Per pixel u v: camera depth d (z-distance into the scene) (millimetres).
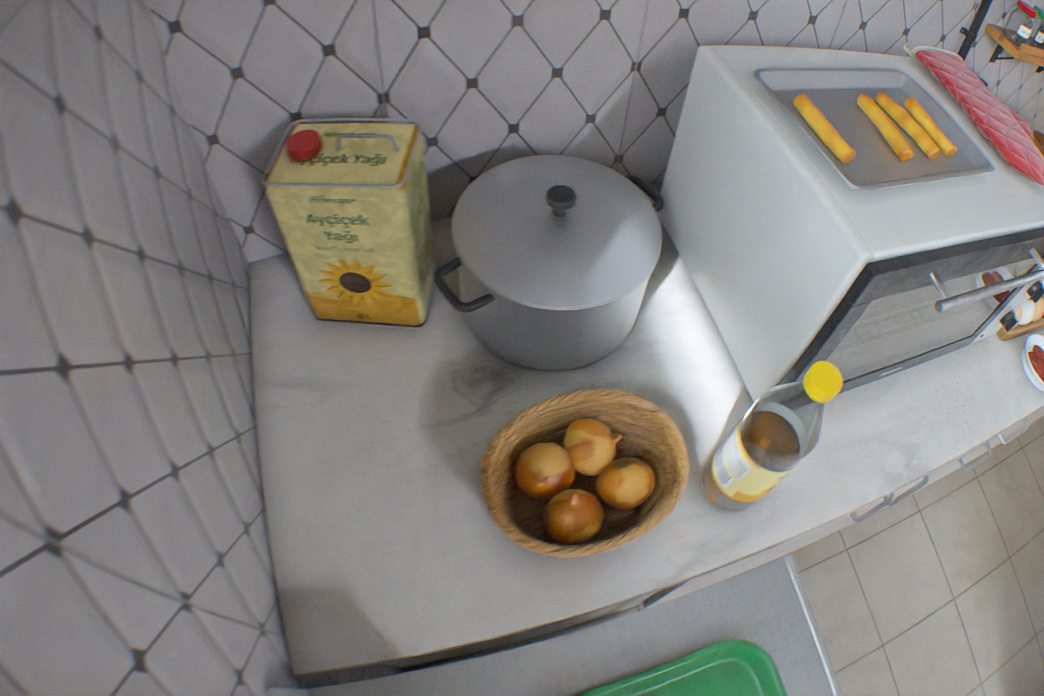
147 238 488
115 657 271
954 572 1533
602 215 738
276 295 861
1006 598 1471
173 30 536
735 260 749
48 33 286
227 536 546
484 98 780
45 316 292
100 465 332
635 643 637
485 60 727
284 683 558
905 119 619
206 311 644
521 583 670
